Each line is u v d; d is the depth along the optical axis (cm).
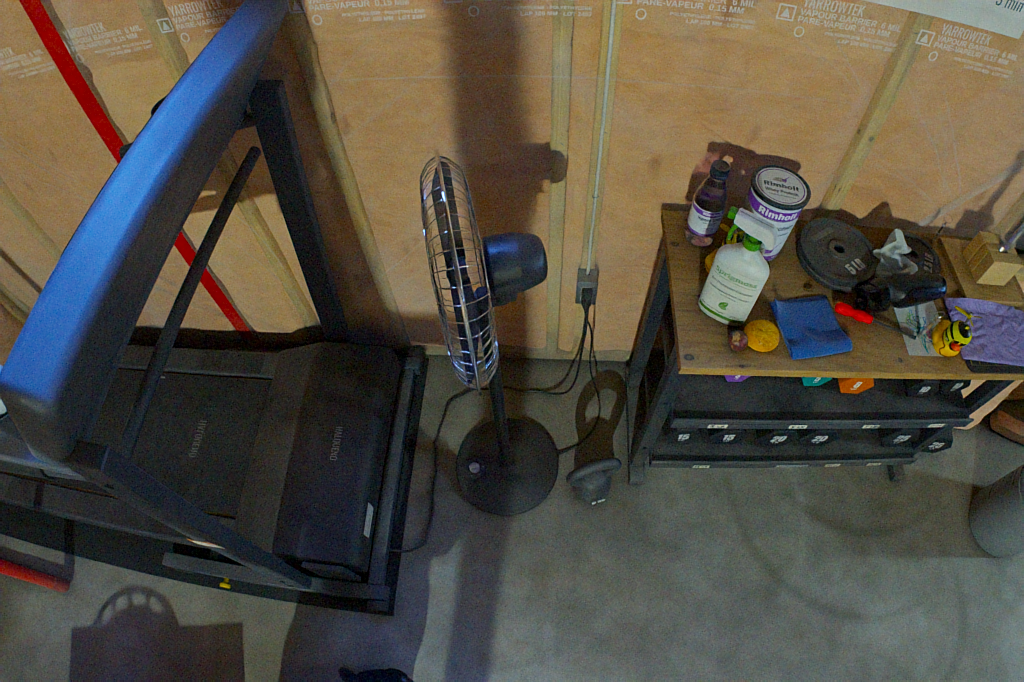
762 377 141.2
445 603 155.5
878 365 107.3
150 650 143.4
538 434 182.5
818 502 168.4
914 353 108.6
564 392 186.5
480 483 173.1
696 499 171.1
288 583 143.3
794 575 156.3
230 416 170.0
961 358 107.6
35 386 43.1
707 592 155.3
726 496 171.2
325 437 156.9
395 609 154.3
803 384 139.2
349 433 158.3
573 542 165.0
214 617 150.7
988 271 112.4
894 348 109.5
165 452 162.8
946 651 138.4
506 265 90.5
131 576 155.9
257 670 142.8
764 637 146.9
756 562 159.3
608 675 143.6
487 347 113.8
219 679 140.5
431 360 200.1
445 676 144.0
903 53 91.4
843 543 160.6
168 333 86.2
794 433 153.0
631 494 172.8
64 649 140.4
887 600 149.4
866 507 166.4
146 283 75.6
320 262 145.3
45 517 164.4
